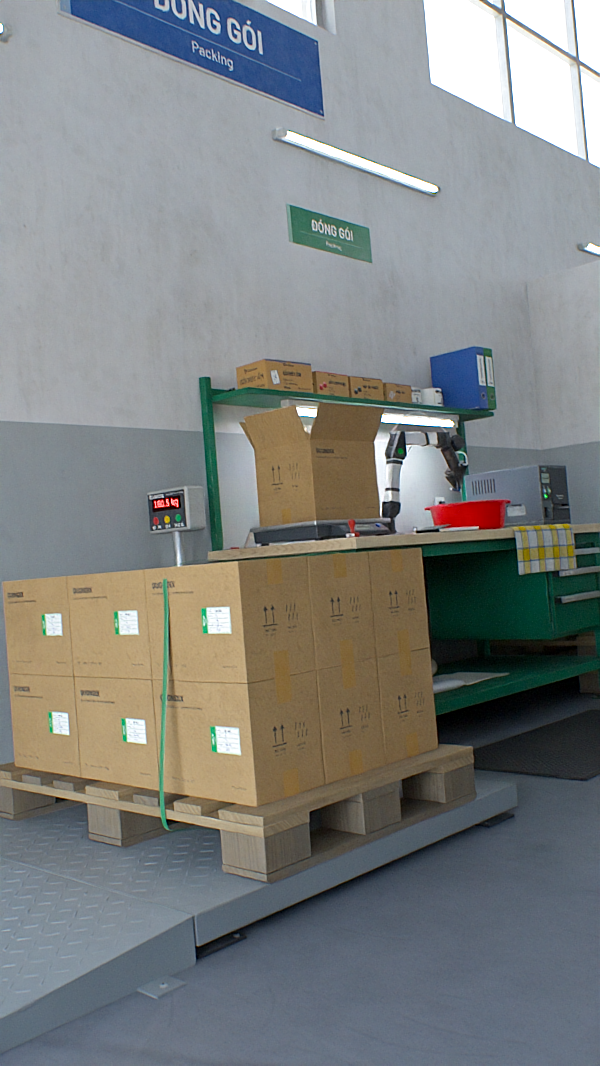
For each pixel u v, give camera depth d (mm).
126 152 3886
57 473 3535
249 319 4300
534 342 6032
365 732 2470
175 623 2366
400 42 5302
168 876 2204
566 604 4519
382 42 5183
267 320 4381
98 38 3833
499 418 5702
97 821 2525
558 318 5915
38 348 3522
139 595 2463
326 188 4752
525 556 4214
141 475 3805
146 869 2269
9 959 1860
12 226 3487
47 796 2905
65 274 3631
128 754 2514
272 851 2108
